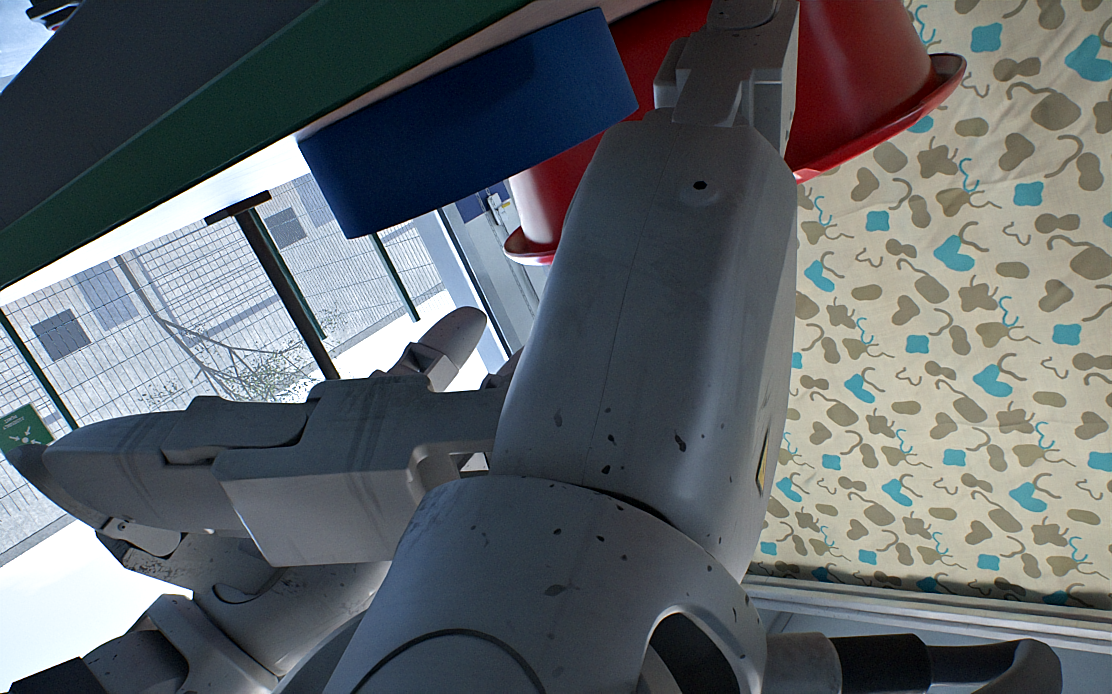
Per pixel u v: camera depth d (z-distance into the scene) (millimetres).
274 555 165
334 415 159
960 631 1282
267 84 237
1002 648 135
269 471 151
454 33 189
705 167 148
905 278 1134
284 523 158
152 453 160
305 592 321
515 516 114
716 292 132
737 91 170
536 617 103
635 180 149
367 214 289
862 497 1335
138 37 281
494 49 272
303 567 326
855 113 581
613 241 141
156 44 277
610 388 129
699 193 142
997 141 972
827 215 1138
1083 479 1112
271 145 250
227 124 257
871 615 1375
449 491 123
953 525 1263
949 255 1069
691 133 155
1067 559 1184
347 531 159
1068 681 3194
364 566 324
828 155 550
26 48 3184
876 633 3795
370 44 206
